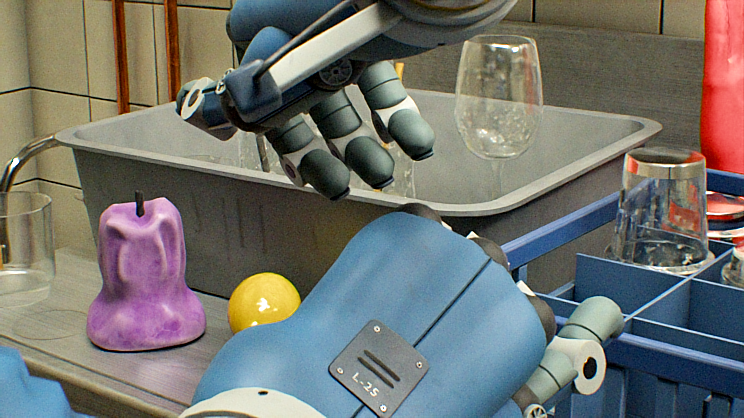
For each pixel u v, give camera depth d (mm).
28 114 1938
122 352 958
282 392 490
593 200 1068
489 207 887
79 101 1863
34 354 954
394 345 524
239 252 1039
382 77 746
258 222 1012
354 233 954
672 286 878
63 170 1928
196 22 1669
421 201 904
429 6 513
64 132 1144
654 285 888
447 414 520
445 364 532
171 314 960
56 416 372
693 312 872
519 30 1334
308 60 483
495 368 541
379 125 750
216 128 697
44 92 1911
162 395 882
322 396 494
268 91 457
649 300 893
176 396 879
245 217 1019
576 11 1315
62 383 922
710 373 654
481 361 540
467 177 1290
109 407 892
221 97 659
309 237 984
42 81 1908
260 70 449
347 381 503
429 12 515
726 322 857
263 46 616
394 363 519
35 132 1950
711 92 1043
